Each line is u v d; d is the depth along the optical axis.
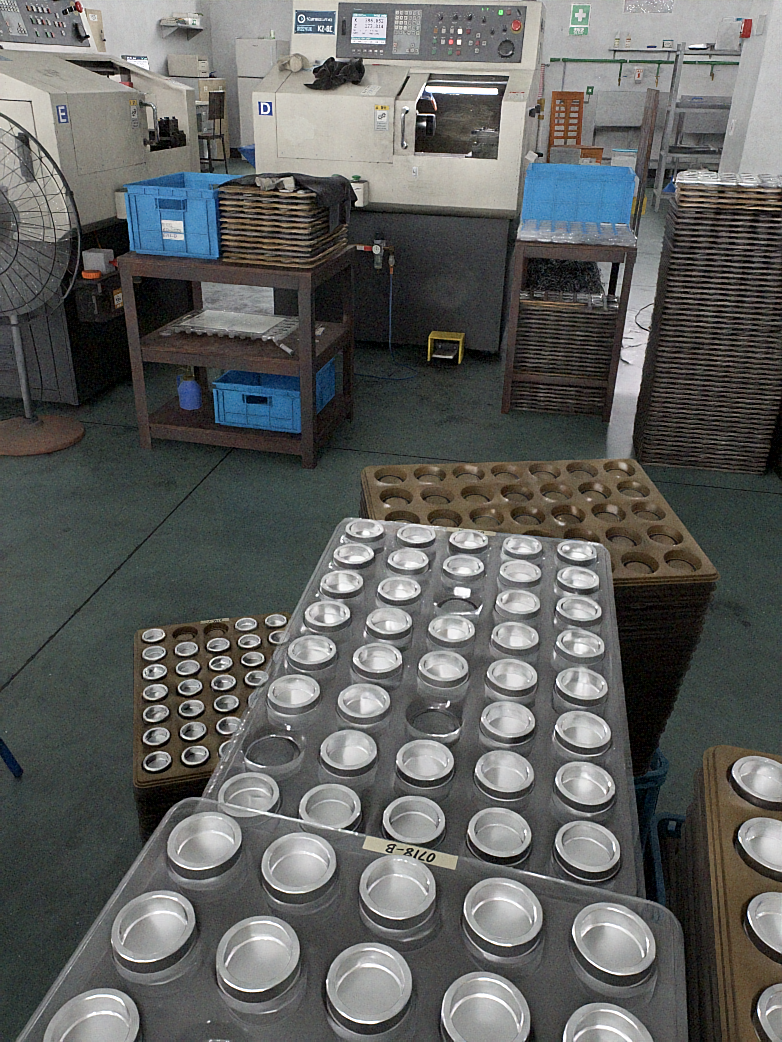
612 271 3.710
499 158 3.525
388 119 3.540
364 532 0.929
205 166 10.249
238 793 0.591
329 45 3.852
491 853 0.537
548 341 3.266
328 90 3.578
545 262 3.822
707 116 10.301
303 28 3.856
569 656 0.726
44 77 2.842
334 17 3.824
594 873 0.528
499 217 3.671
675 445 2.922
